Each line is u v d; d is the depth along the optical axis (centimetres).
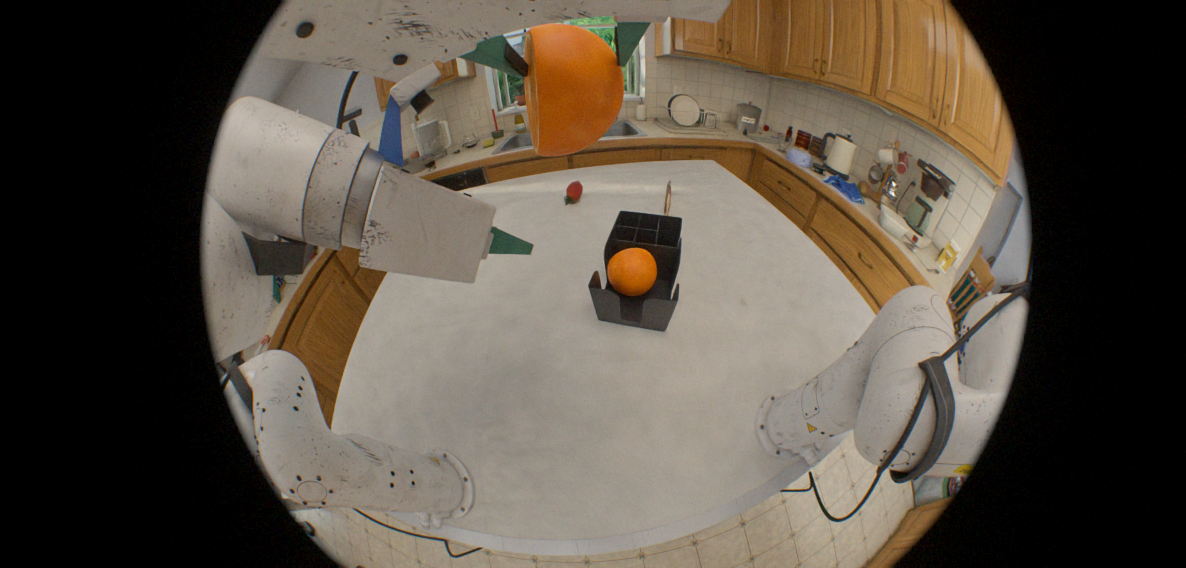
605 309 41.1
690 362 37.3
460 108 124.0
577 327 43.7
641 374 36.3
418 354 36.2
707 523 16.5
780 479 19.1
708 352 38.5
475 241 12.4
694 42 98.9
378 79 68.3
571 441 27.8
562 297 49.3
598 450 26.8
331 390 37.3
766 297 46.7
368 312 42.3
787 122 139.0
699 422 29.2
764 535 37.1
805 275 50.7
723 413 29.7
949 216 30.1
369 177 8.1
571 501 20.4
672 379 35.3
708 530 47.2
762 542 34.3
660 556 39.9
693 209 75.2
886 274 48.3
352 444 7.1
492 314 45.5
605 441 27.9
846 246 68.4
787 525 36.8
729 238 63.2
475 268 12.8
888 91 38.1
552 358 38.6
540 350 39.8
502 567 28.6
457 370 35.1
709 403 31.4
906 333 7.7
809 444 19.3
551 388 34.4
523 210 77.7
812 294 45.8
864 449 6.0
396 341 37.5
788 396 24.6
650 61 128.2
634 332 42.6
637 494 21.4
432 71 9.4
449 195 10.3
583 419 30.6
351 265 68.7
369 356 32.8
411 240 9.0
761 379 33.0
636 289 43.3
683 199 80.3
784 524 37.9
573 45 9.6
